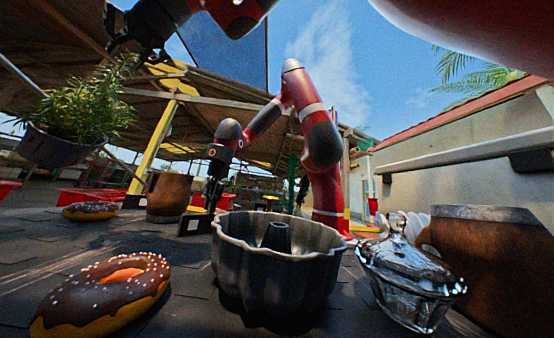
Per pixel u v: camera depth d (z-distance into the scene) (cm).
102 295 10.0
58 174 379.7
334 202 47.9
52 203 195.4
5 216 23.9
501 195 28.0
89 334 8.7
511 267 13.4
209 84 238.9
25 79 25.7
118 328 9.9
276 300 12.7
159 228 34.3
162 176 41.3
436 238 20.7
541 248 12.8
